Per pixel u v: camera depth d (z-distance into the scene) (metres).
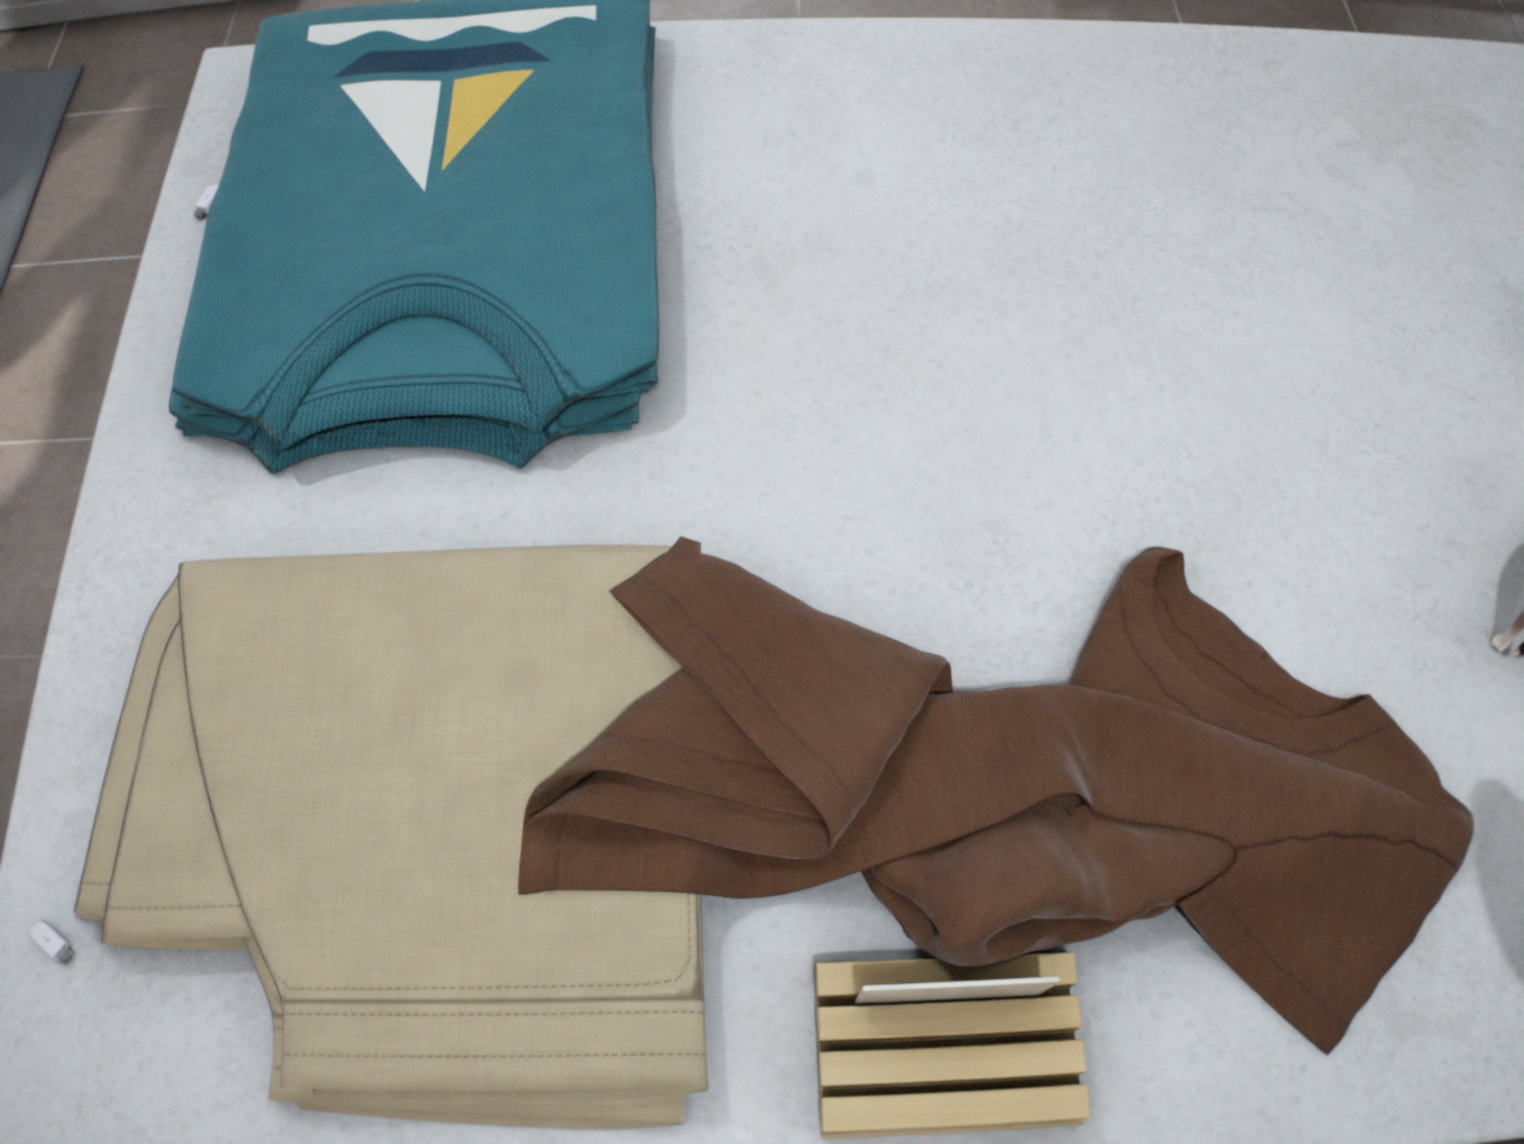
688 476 0.710
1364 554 0.689
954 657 0.663
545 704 0.621
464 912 0.575
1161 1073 0.570
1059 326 0.757
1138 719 0.623
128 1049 0.572
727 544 0.692
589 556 0.653
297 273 0.733
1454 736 0.642
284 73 0.802
